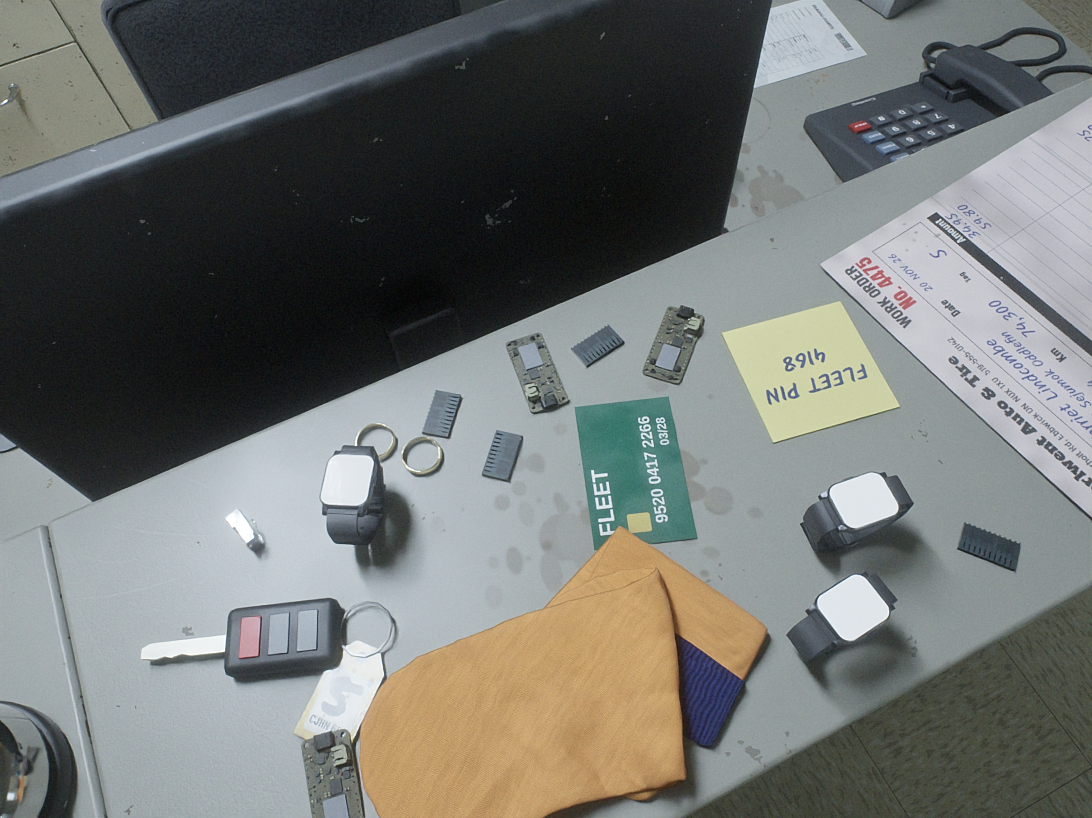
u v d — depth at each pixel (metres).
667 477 0.451
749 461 0.455
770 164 0.959
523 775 0.376
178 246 0.450
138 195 0.414
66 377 0.489
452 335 0.595
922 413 0.464
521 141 0.502
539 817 0.364
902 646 0.405
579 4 0.446
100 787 0.392
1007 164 0.546
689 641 0.404
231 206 0.445
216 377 0.549
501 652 0.404
